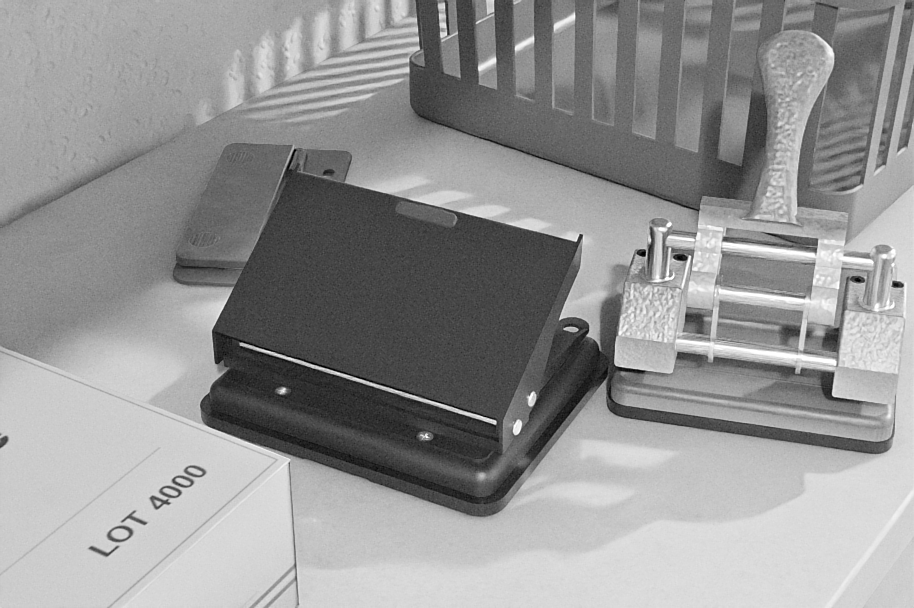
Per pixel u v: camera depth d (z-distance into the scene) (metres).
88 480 0.491
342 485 0.585
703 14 0.955
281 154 0.789
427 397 0.570
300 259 0.610
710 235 0.589
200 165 0.798
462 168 0.795
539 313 0.574
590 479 0.588
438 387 0.570
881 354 0.583
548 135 0.790
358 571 0.546
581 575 0.544
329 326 0.593
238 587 0.495
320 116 0.845
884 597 1.006
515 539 0.560
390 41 0.929
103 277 0.708
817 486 0.585
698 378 0.617
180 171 0.792
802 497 0.579
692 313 0.630
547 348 0.580
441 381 0.571
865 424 0.595
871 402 0.603
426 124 0.837
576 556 0.552
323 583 0.541
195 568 0.471
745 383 0.614
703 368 0.622
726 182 0.737
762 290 0.584
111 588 0.451
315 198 0.621
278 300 0.604
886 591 1.005
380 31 0.941
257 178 0.768
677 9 0.710
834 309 0.574
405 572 0.546
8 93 0.746
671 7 0.711
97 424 0.515
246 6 0.865
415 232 0.603
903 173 0.754
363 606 0.532
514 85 0.790
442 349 0.577
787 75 0.591
